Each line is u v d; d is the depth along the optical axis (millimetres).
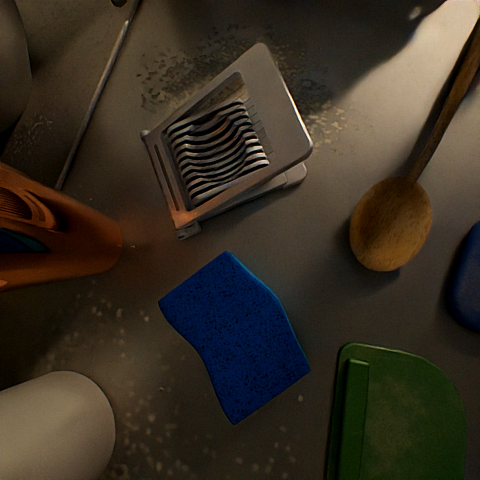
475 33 209
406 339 190
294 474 189
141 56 246
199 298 184
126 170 234
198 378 205
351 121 213
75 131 239
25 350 226
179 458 200
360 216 194
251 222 214
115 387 213
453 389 179
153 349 212
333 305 199
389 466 178
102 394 208
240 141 198
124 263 224
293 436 192
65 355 221
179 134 200
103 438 191
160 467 201
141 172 232
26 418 155
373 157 208
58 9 257
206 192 191
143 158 233
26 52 217
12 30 193
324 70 221
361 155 209
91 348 219
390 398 183
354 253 190
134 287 220
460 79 189
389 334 191
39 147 242
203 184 192
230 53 234
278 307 177
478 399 180
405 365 184
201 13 243
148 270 221
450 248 193
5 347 229
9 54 192
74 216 163
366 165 208
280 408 195
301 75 223
